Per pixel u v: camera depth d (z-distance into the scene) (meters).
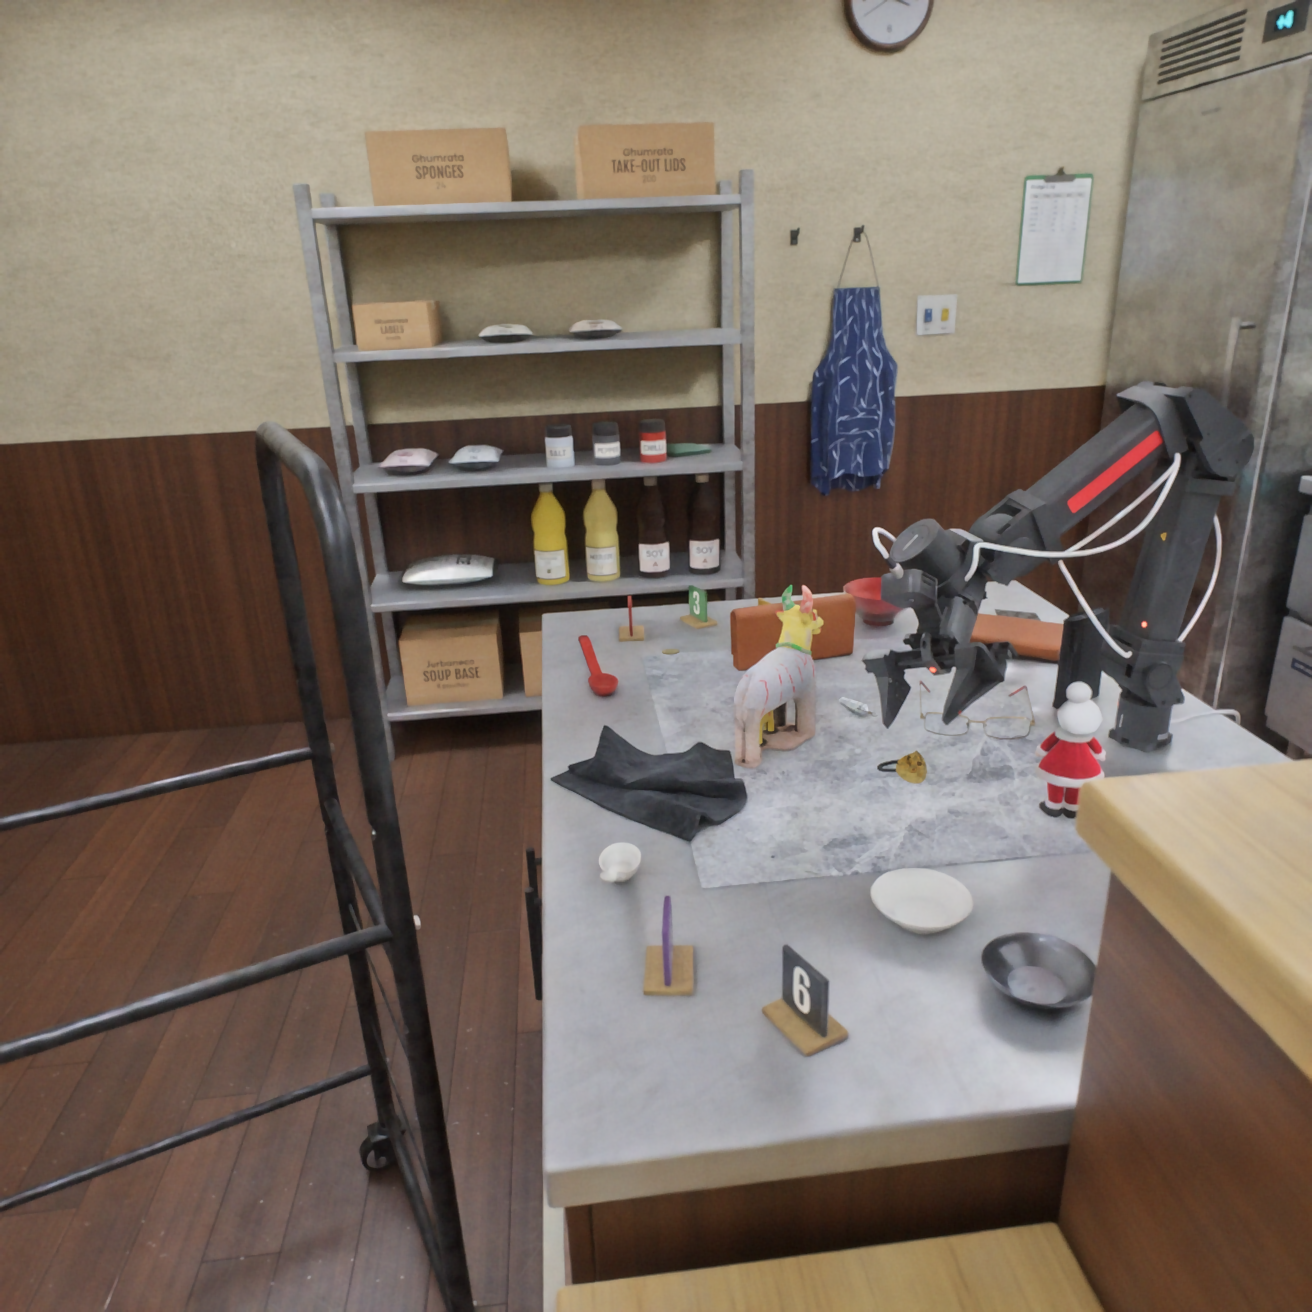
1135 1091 0.627
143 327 2.952
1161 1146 0.602
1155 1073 0.603
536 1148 1.729
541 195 2.944
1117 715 1.231
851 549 3.452
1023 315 3.228
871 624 1.662
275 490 1.278
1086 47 2.964
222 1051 1.978
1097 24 2.945
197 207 2.856
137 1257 1.563
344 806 2.882
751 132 2.946
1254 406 2.567
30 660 3.273
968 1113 0.709
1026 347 3.267
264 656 3.356
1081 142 3.058
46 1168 1.729
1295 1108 0.483
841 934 0.903
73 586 3.202
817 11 2.852
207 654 3.332
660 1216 0.732
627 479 3.277
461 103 2.836
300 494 3.177
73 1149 1.765
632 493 3.296
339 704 3.448
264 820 2.824
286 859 2.629
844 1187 0.742
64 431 3.032
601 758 1.182
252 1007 2.095
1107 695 1.367
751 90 2.906
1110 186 3.114
